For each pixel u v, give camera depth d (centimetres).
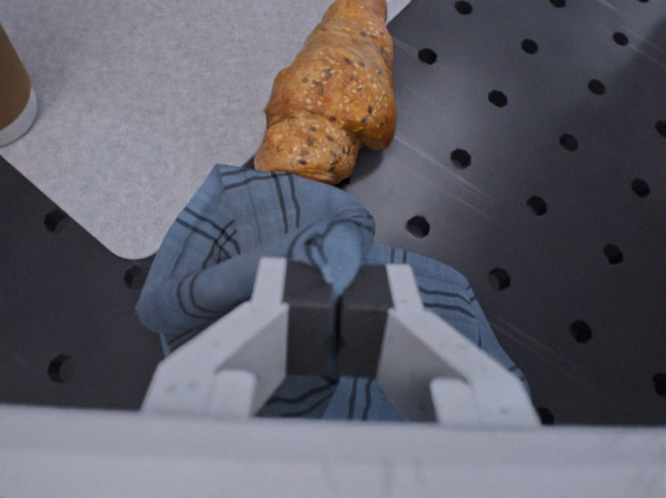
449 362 7.1
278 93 21.7
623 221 26.1
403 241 24.1
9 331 20.5
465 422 6.1
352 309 8.2
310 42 23.1
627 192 26.8
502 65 28.7
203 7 27.1
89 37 25.6
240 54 26.4
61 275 21.5
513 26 29.9
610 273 25.0
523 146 26.9
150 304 13.7
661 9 32.3
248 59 26.3
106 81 24.8
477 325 21.6
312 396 12.6
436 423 6.2
